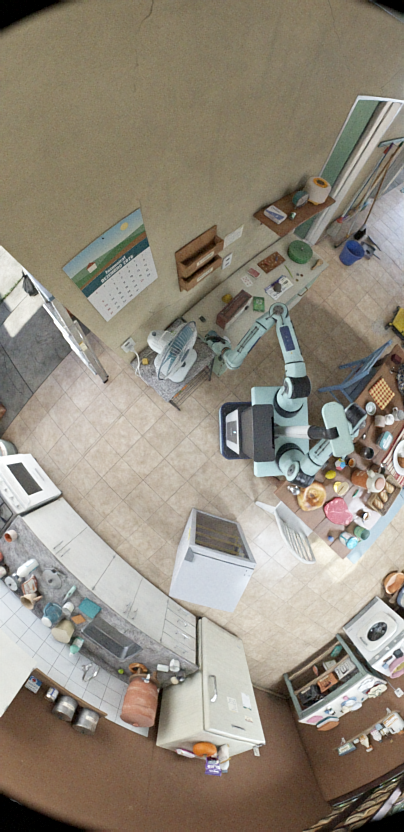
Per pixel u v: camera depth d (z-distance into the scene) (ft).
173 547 7.898
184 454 8.107
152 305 4.160
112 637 5.379
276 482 6.438
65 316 4.369
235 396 8.314
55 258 1.867
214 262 4.071
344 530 5.722
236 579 5.226
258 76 1.104
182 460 8.092
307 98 1.608
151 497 7.958
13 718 1.485
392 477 5.598
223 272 5.232
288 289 5.693
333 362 8.596
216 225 3.383
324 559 8.152
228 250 4.483
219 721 3.216
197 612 7.764
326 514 5.666
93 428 7.976
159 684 4.404
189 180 2.202
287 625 7.902
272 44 0.687
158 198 2.171
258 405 3.817
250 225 4.166
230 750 2.804
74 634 4.752
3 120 0.492
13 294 8.044
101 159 1.309
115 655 4.891
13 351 7.928
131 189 1.822
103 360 8.128
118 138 1.214
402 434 5.959
